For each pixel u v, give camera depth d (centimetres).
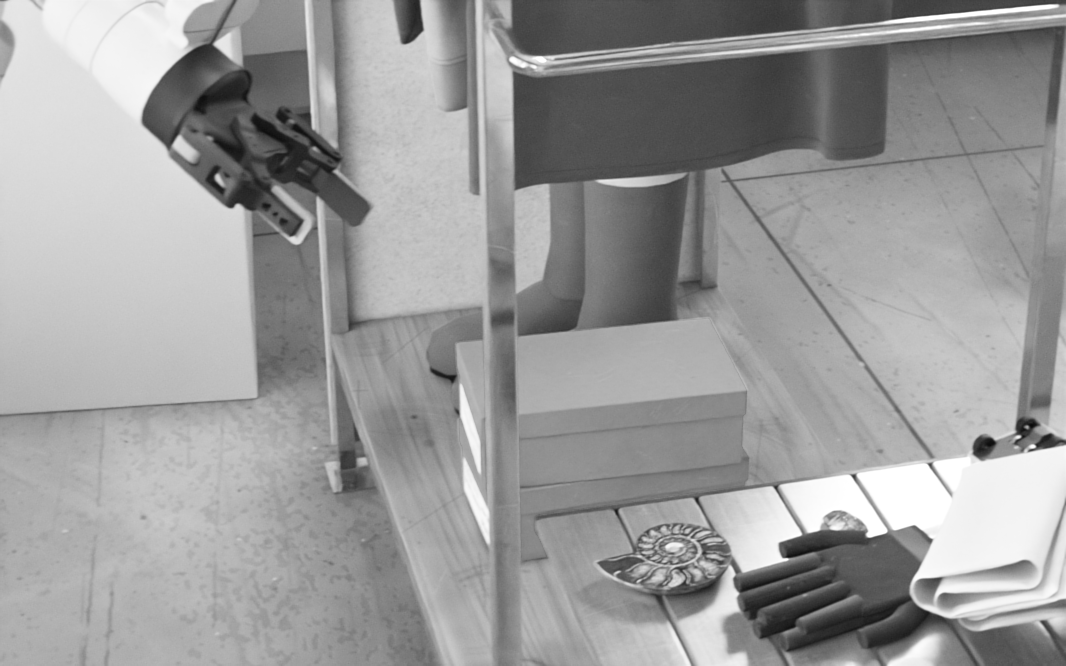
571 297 308.3
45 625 301.2
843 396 349.3
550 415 265.0
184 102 158.7
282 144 162.4
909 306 373.2
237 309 342.6
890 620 180.0
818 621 179.3
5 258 334.3
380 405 305.1
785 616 180.5
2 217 331.2
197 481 330.8
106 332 341.9
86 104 324.5
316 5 298.6
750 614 182.3
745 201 406.6
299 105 440.5
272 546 316.6
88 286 338.0
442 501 285.3
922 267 384.7
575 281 307.3
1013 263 385.7
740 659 178.8
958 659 178.4
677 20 231.6
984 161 419.9
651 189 285.3
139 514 323.6
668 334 279.6
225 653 295.9
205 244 337.0
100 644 297.6
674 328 280.8
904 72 455.5
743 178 414.6
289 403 349.2
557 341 278.4
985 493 186.0
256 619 302.2
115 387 346.5
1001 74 454.4
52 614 303.3
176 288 339.8
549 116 234.8
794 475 289.5
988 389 350.6
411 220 319.5
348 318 324.3
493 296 205.7
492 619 224.1
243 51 425.8
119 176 330.3
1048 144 213.2
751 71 238.1
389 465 292.5
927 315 370.6
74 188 330.4
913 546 187.9
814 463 291.8
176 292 340.1
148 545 317.0
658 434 269.2
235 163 155.5
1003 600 171.8
